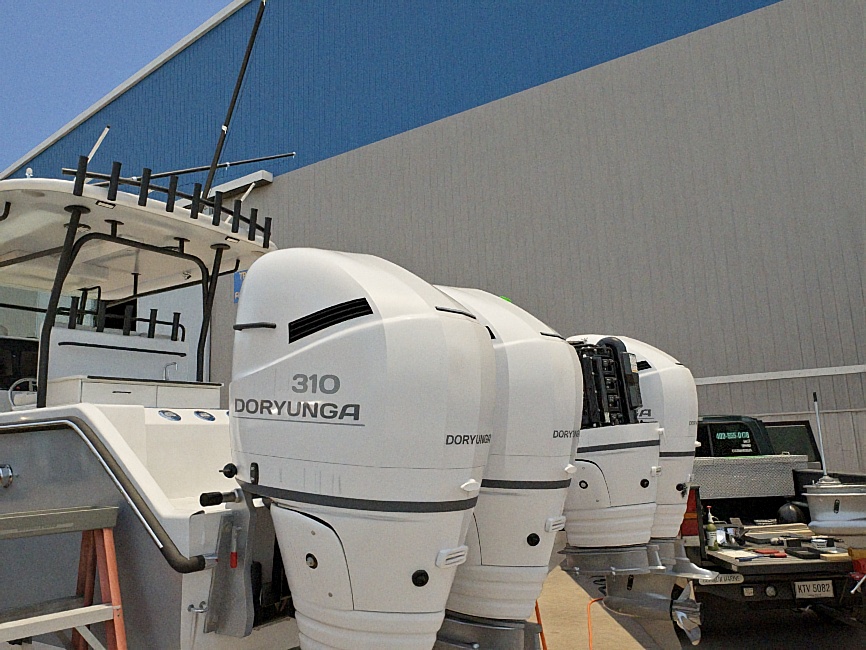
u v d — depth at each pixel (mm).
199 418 3197
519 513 2495
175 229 5476
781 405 13286
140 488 2280
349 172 20498
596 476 3603
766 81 14192
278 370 2077
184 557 2109
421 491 1885
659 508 4220
